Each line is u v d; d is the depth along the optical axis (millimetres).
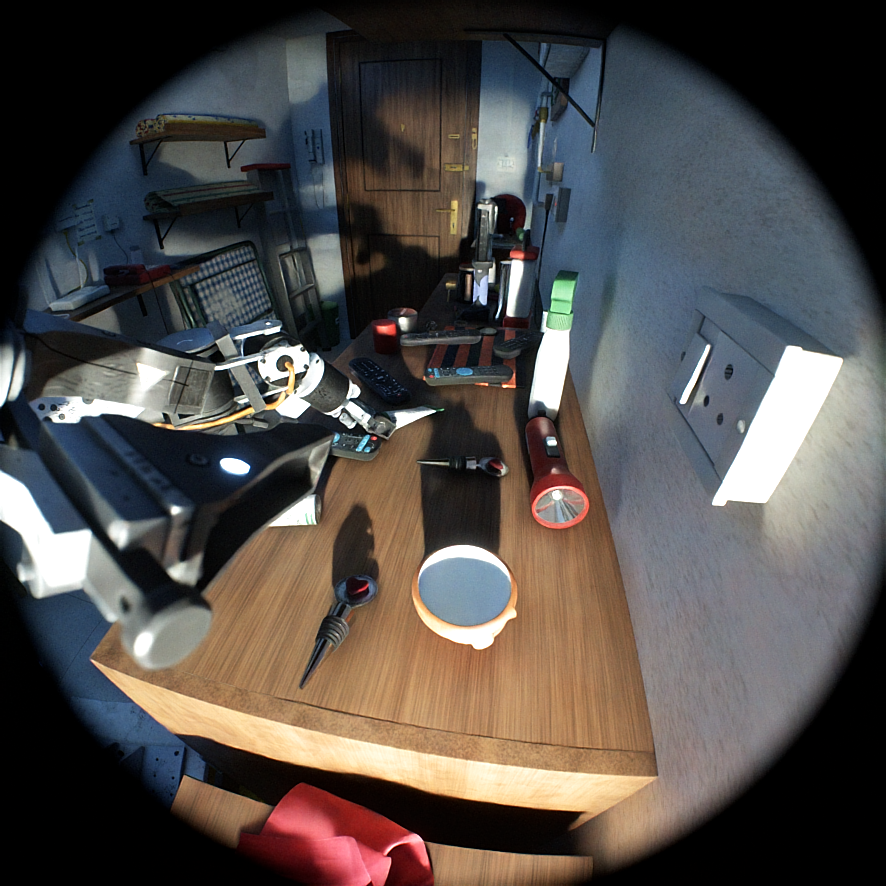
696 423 219
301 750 315
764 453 174
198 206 1560
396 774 313
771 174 188
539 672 313
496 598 353
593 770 253
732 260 236
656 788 244
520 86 2200
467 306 1395
